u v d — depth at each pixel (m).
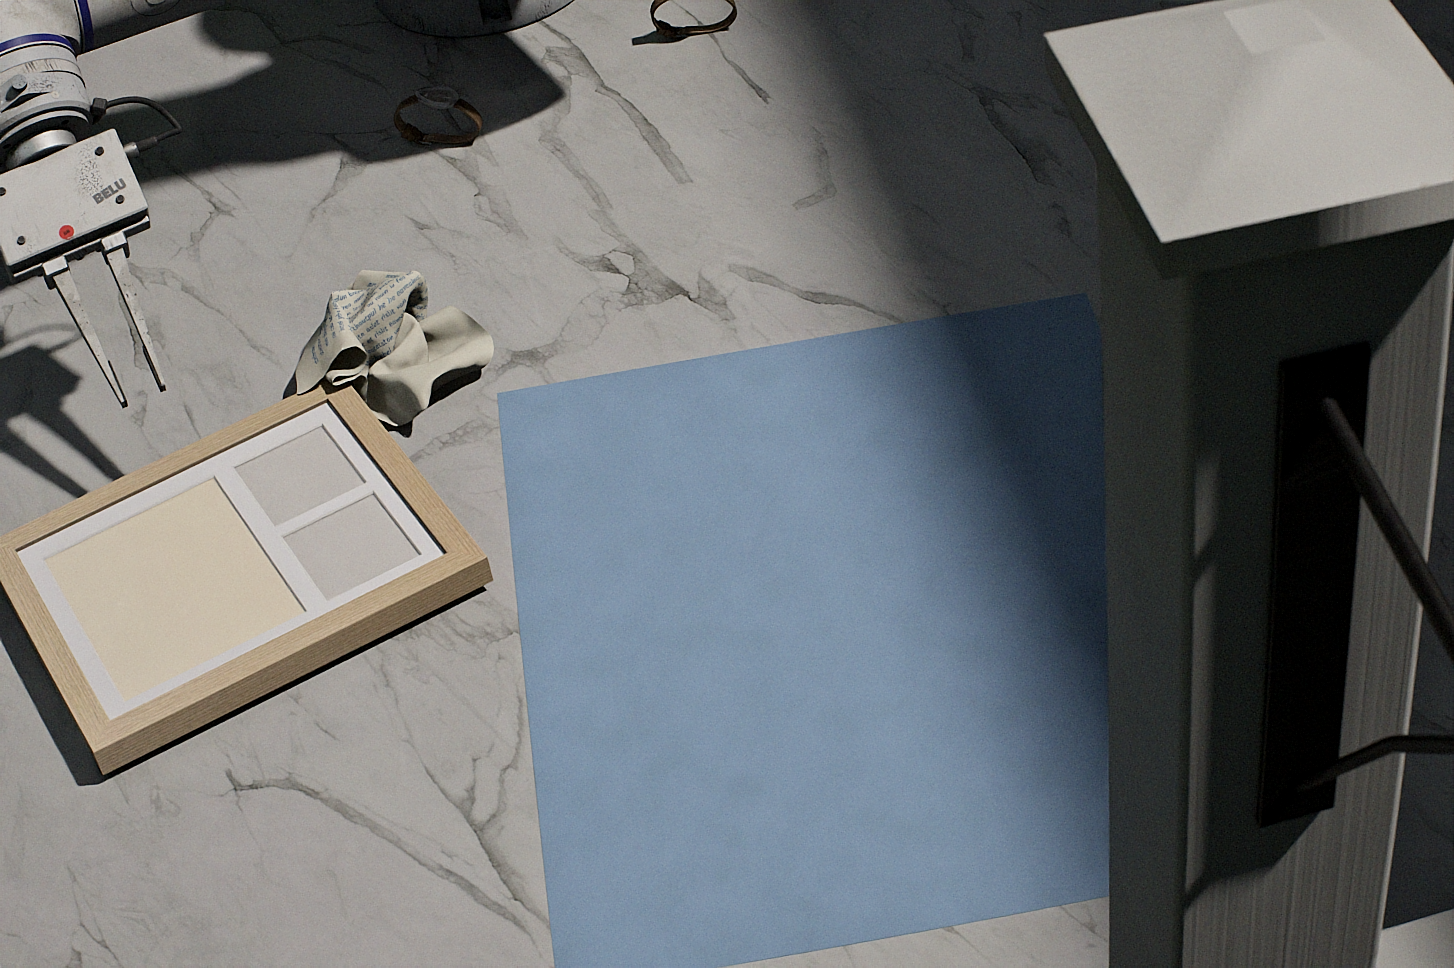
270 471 1.723
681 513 1.682
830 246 1.868
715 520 1.674
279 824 1.526
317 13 2.194
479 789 1.530
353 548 1.659
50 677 1.616
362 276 1.850
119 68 2.173
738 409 1.750
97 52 2.199
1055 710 1.521
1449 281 0.762
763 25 2.093
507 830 1.504
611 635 1.610
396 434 1.773
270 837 1.520
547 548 1.673
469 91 2.073
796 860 1.463
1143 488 0.853
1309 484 0.801
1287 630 0.845
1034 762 1.494
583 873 1.474
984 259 1.838
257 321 1.885
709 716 1.551
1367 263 0.750
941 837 1.462
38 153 1.734
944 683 1.548
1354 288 0.755
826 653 1.577
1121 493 0.888
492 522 1.698
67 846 1.531
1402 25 0.777
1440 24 1.996
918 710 1.535
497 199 1.959
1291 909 0.960
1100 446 1.682
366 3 2.195
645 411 1.760
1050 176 1.900
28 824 1.547
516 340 1.832
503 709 1.575
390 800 1.531
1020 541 1.627
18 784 1.573
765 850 1.471
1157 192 0.726
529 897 1.465
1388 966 1.170
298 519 1.683
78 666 1.601
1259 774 0.900
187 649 1.609
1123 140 0.747
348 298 1.827
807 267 1.854
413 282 1.803
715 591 1.627
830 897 1.440
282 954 1.453
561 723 1.561
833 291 1.831
